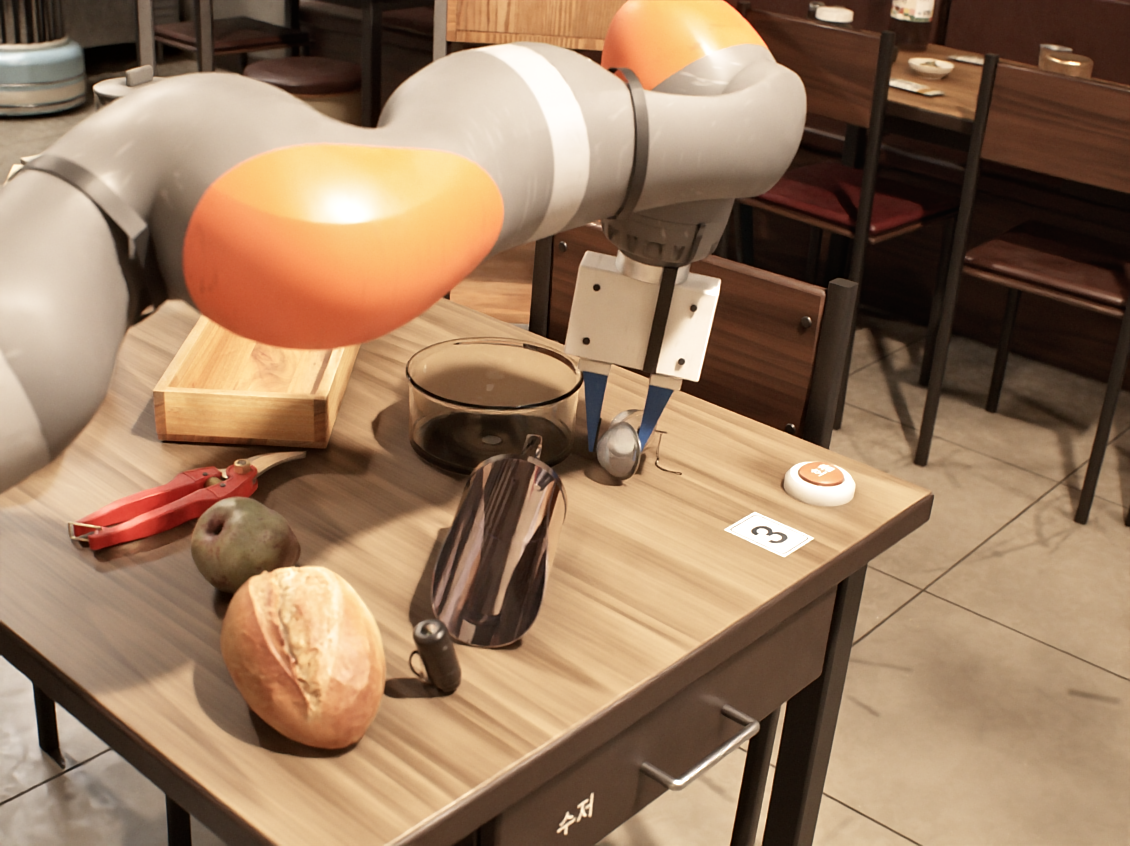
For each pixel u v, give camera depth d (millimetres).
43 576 1035
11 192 744
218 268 754
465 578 1052
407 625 1011
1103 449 2647
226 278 755
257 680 865
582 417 1343
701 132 967
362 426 1296
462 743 895
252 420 1230
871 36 2677
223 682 935
